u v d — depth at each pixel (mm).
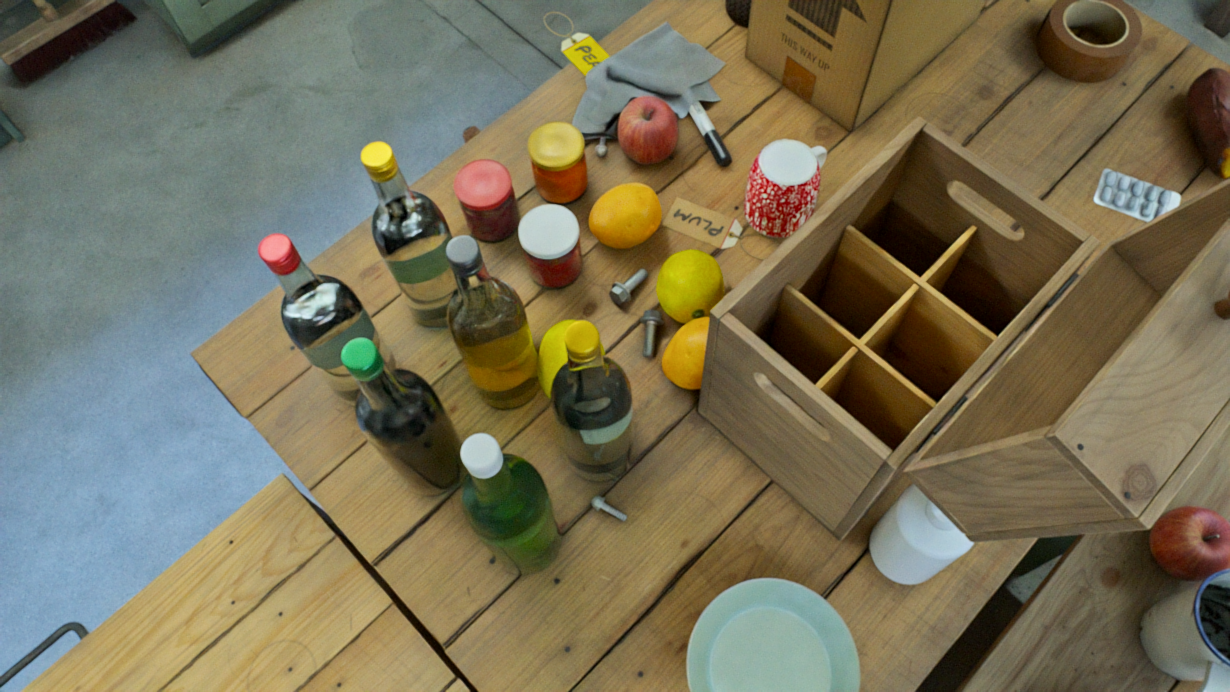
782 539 947
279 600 1218
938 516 782
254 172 2221
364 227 1126
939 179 903
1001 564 932
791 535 949
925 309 900
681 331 990
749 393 852
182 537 1828
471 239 782
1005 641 957
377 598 1217
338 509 969
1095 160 1150
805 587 886
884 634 904
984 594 919
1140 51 1227
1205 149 1124
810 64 1142
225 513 1848
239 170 2225
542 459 990
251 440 1916
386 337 1058
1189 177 1136
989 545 940
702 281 998
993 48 1234
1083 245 814
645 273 1078
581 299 1076
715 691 870
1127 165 1146
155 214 2172
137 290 2081
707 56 1234
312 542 1252
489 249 1108
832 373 842
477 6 2445
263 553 1246
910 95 1201
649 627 911
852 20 1037
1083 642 955
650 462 986
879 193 921
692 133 1180
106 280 2094
